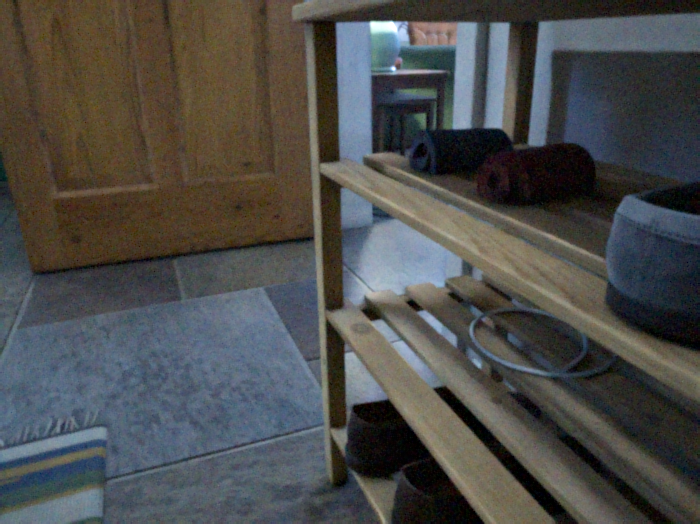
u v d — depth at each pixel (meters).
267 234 1.792
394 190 0.494
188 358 1.151
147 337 1.239
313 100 0.598
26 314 1.359
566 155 0.457
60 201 1.553
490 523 0.379
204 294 1.452
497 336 0.618
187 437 0.913
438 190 0.501
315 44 0.570
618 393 0.510
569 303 0.273
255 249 1.770
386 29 2.042
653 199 0.264
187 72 1.543
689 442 0.443
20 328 1.296
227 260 1.683
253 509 0.766
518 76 0.675
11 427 0.940
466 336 0.621
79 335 1.253
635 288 0.239
